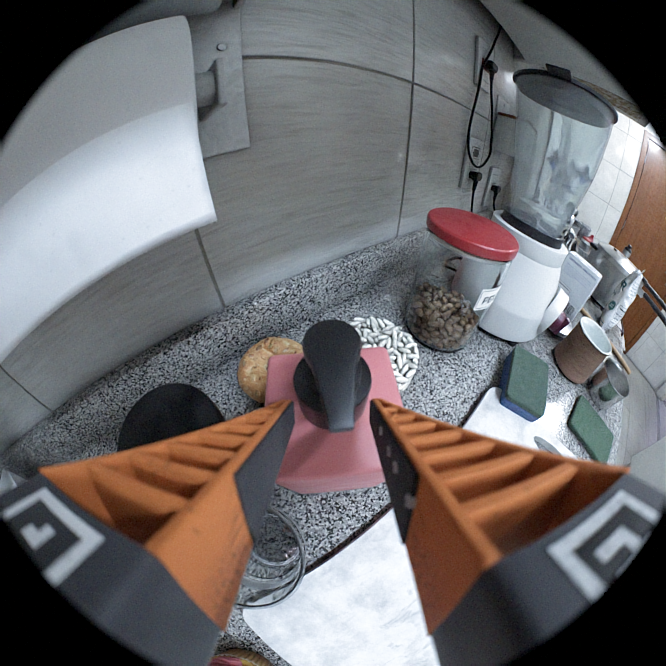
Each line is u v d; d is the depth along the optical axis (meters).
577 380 0.233
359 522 0.169
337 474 0.099
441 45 0.147
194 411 0.137
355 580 0.123
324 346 0.079
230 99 0.121
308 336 0.083
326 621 0.093
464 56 0.170
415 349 0.254
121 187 0.060
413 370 0.241
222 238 0.213
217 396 0.259
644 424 0.667
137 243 0.079
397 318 0.343
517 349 0.258
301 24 0.089
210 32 0.062
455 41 0.142
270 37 0.092
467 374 0.274
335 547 0.153
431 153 0.298
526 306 0.253
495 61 0.188
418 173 0.313
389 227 0.357
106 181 0.053
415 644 0.064
